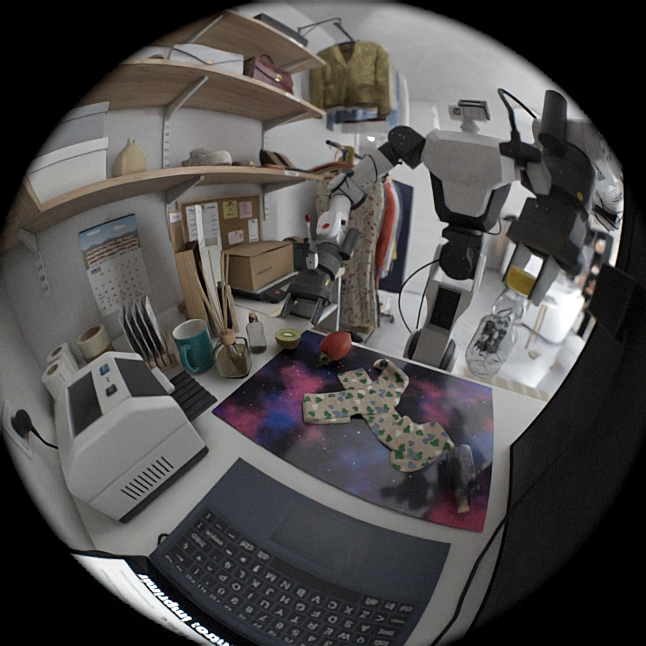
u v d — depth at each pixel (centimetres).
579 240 12.2
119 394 18.1
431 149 44.2
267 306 71.3
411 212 136.9
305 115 69.1
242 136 69.3
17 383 12.6
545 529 8.7
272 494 23.3
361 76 63.5
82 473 10.4
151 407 19.1
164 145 44.1
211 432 32.1
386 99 68.3
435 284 66.8
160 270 64.6
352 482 26.1
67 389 16.7
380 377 43.9
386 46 67.9
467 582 10.6
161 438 20.5
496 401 36.9
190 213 66.1
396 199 110.1
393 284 164.9
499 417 33.4
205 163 43.8
